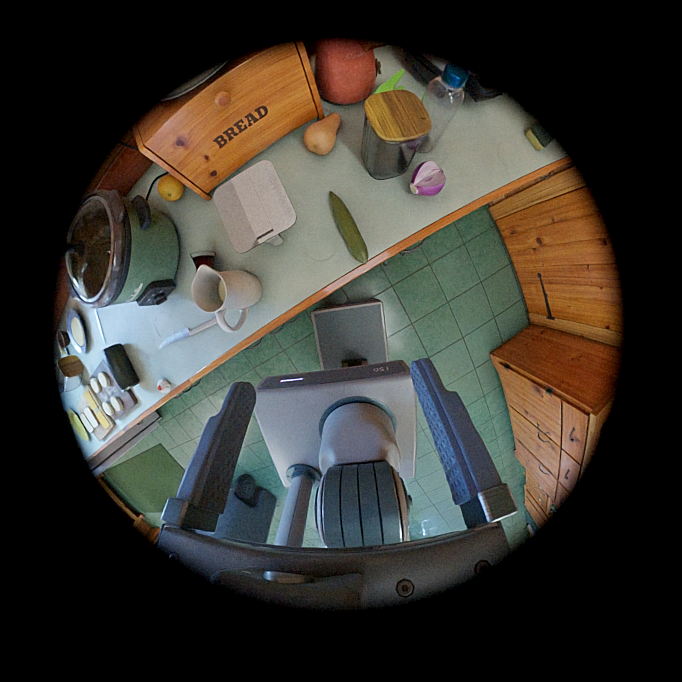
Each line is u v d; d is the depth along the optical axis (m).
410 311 1.320
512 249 1.134
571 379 0.716
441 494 1.718
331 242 0.404
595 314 0.692
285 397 0.363
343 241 0.403
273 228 0.325
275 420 0.376
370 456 0.264
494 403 1.453
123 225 0.244
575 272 0.735
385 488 0.191
